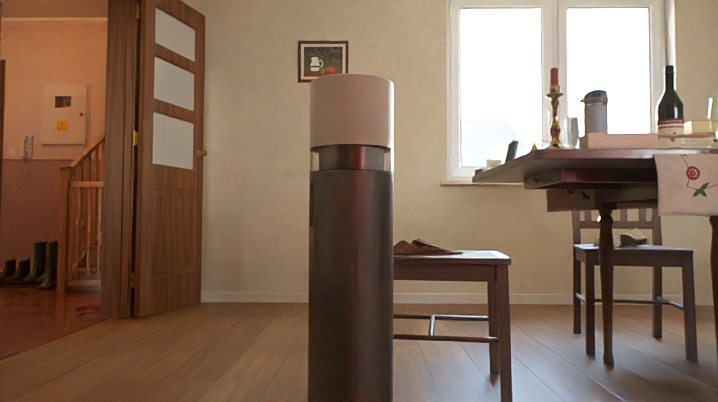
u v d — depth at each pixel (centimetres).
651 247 245.4
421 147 383.7
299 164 384.5
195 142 369.8
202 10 390.6
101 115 520.3
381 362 144.9
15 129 521.0
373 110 146.2
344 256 143.6
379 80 147.7
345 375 141.5
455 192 381.8
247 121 386.4
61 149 519.4
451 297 377.8
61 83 521.5
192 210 367.0
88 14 511.6
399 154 383.7
